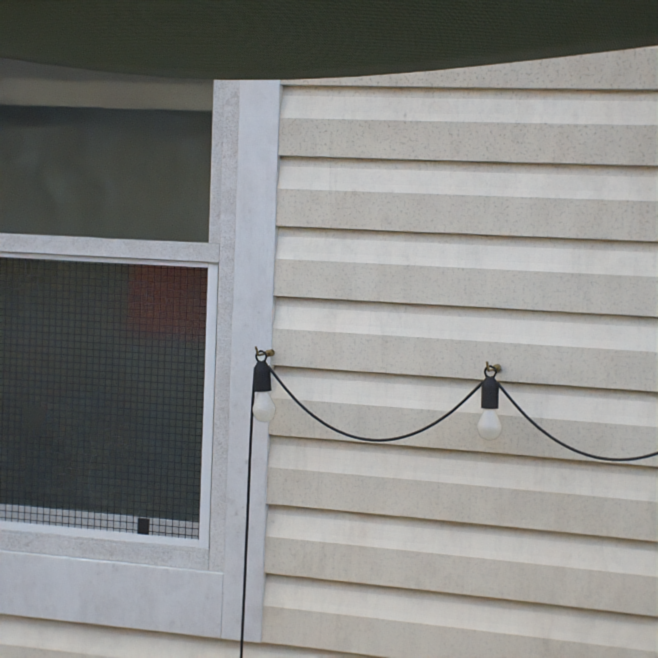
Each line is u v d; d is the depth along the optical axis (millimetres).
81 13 1566
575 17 1542
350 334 2917
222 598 3005
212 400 3011
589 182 2792
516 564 2848
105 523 3136
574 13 1534
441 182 2864
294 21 1525
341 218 2913
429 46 1585
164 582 3036
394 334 2894
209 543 3028
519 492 2841
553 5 1516
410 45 1581
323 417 2938
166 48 1626
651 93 2761
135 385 4926
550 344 2815
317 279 2931
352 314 2924
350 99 2909
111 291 4936
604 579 2806
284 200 2942
